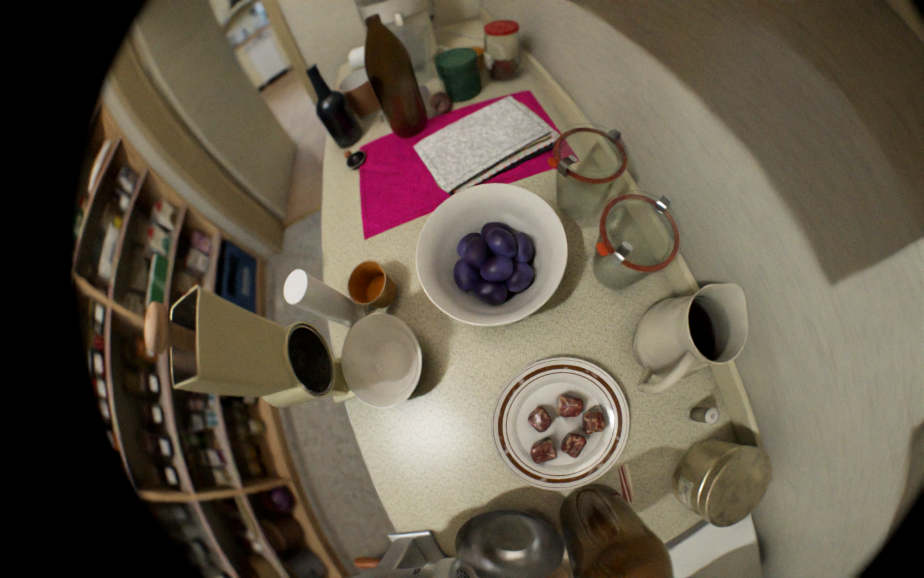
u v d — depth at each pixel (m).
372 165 0.534
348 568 0.637
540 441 0.329
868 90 0.070
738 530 0.238
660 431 0.340
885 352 0.093
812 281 0.187
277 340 0.193
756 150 0.215
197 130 0.624
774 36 0.131
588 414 0.329
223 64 0.728
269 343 0.179
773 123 0.181
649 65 0.305
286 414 1.005
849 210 0.129
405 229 0.472
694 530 0.264
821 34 0.086
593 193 0.501
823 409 0.169
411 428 0.343
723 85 0.217
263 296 1.250
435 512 0.288
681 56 0.249
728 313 0.272
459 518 0.287
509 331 0.405
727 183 0.271
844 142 0.114
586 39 0.399
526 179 0.513
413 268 0.443
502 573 0.218
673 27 0.234
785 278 0.223
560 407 0.334
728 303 0.271
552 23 0.467
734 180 0.259
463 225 0.425
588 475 0.305
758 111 0.192
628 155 0.448
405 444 0.332
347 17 0.618
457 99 0.602
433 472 0.317
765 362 0.271
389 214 0.483
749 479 0.214
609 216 0.482
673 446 0.328
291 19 0.493
